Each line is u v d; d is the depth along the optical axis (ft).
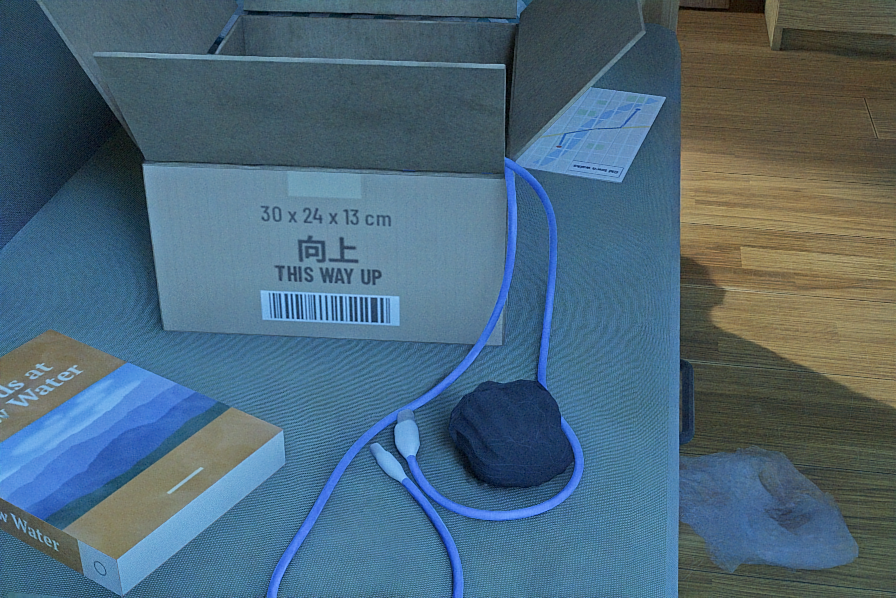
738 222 6.409
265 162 2.655
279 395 2.694
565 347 2.864
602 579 2.222
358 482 2.447
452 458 2.513
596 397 2.697
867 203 6.609
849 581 4.184
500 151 2.552
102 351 2.680
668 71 4.433
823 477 4.654
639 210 3.458
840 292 5.814
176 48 3.025
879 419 4.967
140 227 3.350
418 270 2.774
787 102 7.806
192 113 2.491
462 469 2.484
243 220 2.741
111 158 3.724
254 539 2.304
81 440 2.414
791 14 8.402
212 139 2.580
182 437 2.425
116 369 2.622
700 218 6.444
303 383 2.734
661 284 3.149
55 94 3.860
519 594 2.188
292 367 2.786
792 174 6.907
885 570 4.230
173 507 2.248
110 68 2.360
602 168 3.678
